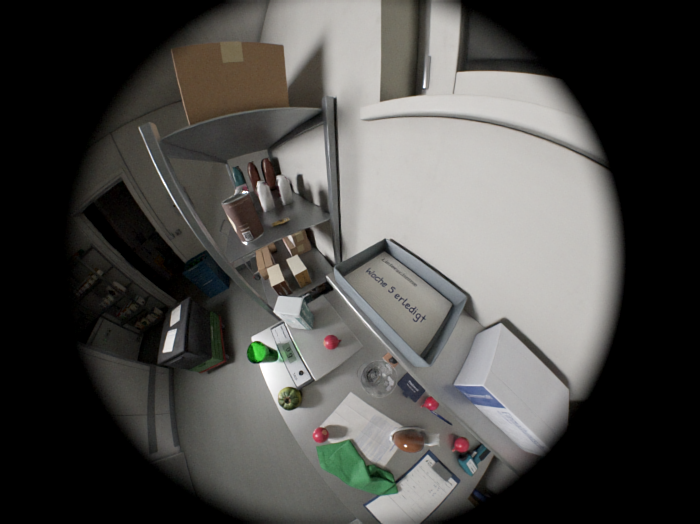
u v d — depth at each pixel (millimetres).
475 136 88
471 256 170
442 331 178
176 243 1021
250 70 100
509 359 79
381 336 195
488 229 131
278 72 133
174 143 111
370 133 214
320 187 506
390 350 178
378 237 365
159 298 1008
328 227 619
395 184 241
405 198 238
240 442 380
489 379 74
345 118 233
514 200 85
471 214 146
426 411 272
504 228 109
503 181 88
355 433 248
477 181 118
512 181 78
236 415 561
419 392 326
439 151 140
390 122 169
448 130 110
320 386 385
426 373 141
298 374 375
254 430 502
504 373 70
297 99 308
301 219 495
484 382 74
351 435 242
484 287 162
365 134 224
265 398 750
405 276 273
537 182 51
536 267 78
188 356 526
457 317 164
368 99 164
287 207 604
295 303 378
